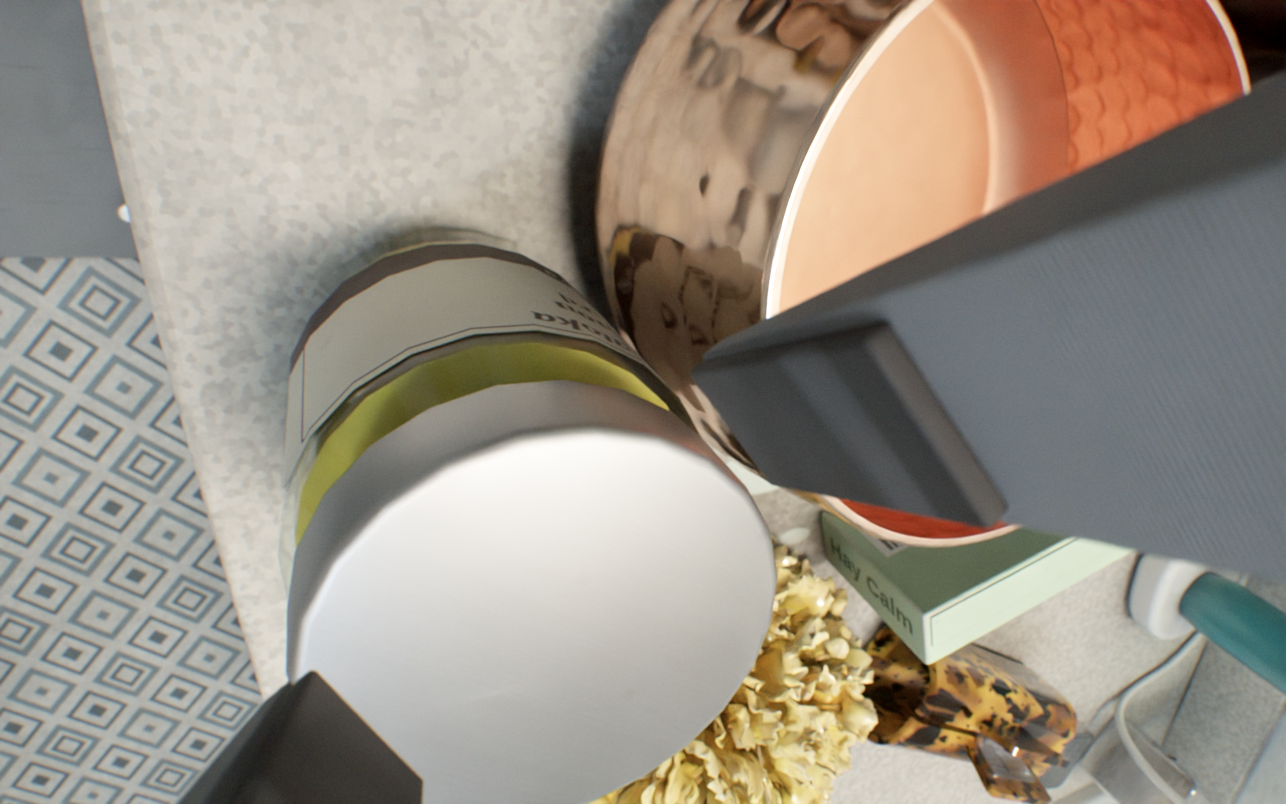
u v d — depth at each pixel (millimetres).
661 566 113
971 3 204
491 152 176
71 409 858
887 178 221
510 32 168
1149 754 417
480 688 108
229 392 174
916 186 227
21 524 882
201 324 166
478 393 106
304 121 158
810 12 127
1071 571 245
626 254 160
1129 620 398
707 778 217
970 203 238
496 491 96
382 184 170
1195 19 152
